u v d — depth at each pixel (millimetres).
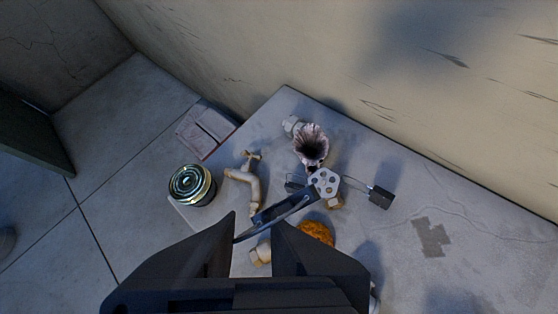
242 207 501
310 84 572
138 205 1312
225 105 1343
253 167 543
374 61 388
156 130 1575
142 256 1160
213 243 88
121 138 1609
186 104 1637
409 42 323
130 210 1307
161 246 1165
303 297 59
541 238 369
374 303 343
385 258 400
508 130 319
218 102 1410
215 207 514
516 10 227
